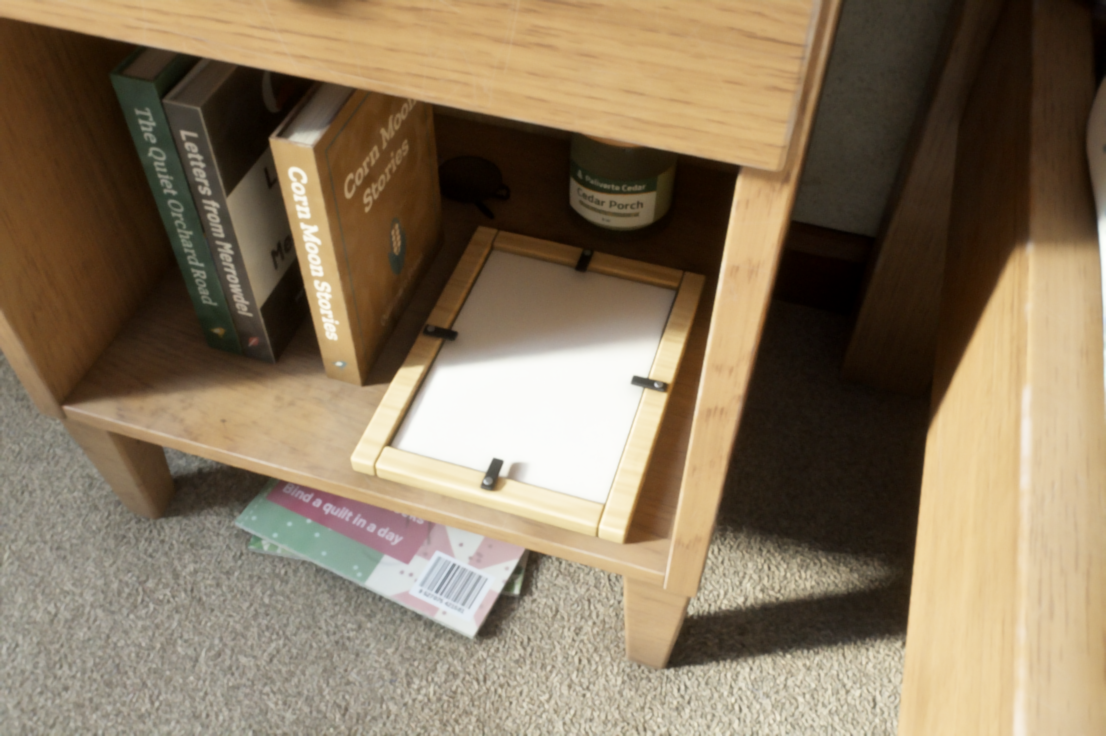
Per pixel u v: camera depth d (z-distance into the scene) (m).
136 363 0.680
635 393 0.657
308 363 0.681
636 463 0.616
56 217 0.612
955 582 0.370
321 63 0.357
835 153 0.812
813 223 0.868
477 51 0.333
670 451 0.638
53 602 0.724
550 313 0.702
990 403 0.384
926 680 0.378
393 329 0.699
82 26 0.378
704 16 0.301
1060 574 0.295
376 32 0.340
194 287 0.644
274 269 0.648
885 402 0.851
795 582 0.742
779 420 0.838
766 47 0.302
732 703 0.683
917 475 0.804
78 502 0.779
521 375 0.666
